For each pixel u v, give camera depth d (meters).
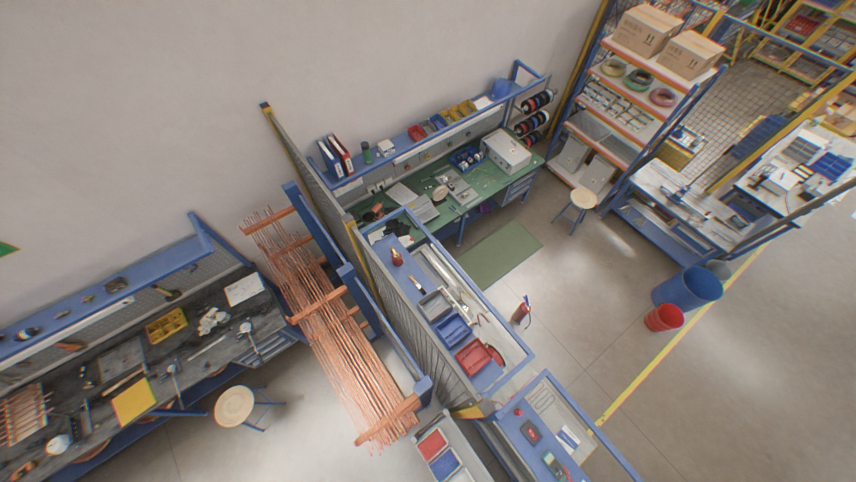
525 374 2.572
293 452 2.949
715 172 4.766
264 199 2.593
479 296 2.001
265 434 3.015
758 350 3.487
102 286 2.176
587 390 3.255
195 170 2.086
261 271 3.210
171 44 1.575
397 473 2.885
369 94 2.488
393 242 2.411
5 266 1.823
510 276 3.866
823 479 2.927
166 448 2.948
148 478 2.837
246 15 1.673
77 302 2.118
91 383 2.417
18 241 1.775
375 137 2.853
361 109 2.543
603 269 3.936
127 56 1.511
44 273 1.976
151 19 1.472
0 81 1.336
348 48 2.128
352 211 3.153
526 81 3.674
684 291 3.283
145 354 2.576
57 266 1.993
